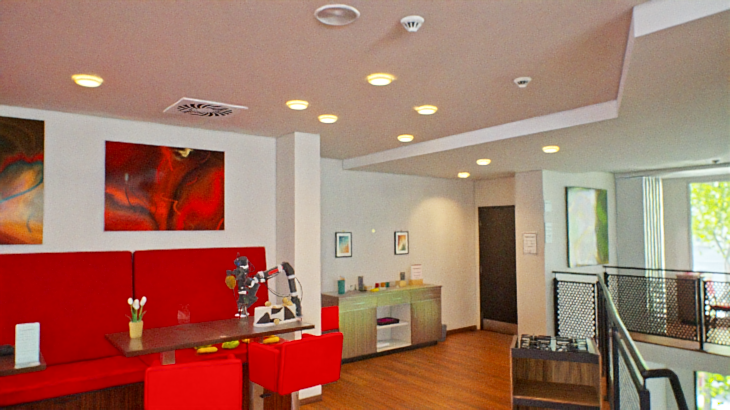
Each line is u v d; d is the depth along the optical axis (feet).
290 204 16.537
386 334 24.140
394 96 12.166
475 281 28.442
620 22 7.890
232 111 13.394
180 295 14.747
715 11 6.505
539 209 23.776
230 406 8.449
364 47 8.879
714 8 6.515
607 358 16.396
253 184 16.878
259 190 17.005
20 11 7.319
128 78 10.561
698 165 24.722
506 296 26.699
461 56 9.384
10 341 12.118
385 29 8.089
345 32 8.198
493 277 27.406
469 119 14.792
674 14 6.895
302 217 16.458
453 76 10.610
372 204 24.017
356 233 23.357
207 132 15.966
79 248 13.635
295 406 10.636
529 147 17.211
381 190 24.399
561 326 23.459
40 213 12.968
